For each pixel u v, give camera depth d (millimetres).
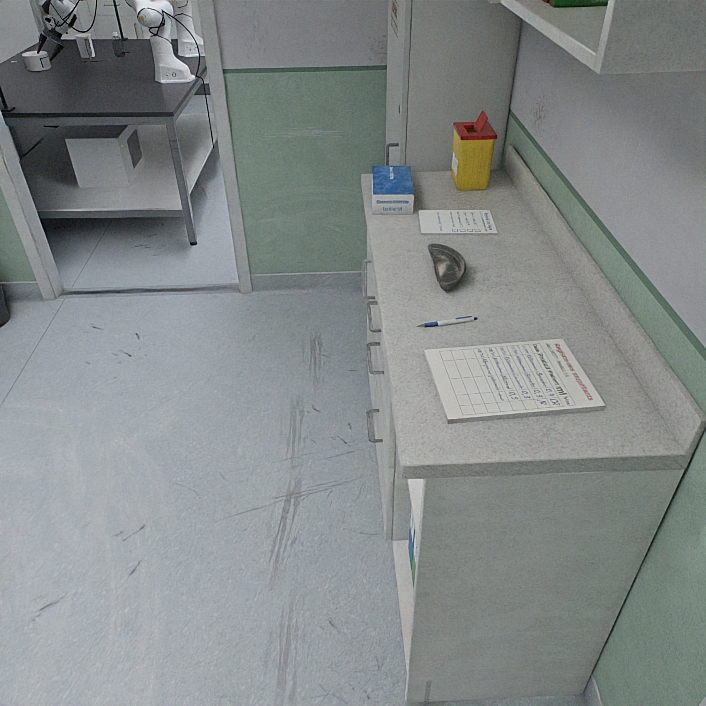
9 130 4286
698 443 1060
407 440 1101
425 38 1923
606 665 1473
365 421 2427
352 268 3127
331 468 2238
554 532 1190
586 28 874
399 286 1512
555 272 1555
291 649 1720
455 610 1346
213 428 2407
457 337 1344
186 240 3649
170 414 2472
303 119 2669
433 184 2003
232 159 2750
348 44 2500
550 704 1602
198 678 1663
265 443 2340
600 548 1228
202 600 1839
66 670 1686
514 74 2013
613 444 1089
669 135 1116
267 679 1658
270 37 2472
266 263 3088
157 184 3717
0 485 2197
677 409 1086
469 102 2046
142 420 2447
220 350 2801
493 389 1189
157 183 3729
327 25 2455
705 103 1009
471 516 1149
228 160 2752
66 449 2329
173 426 2418
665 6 709
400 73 2050
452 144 2128
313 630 1762
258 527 2040
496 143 2133
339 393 2560
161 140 4329
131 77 3660
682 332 1095
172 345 2835
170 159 4040
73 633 1766
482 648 1452
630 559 1256
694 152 1043
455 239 1702
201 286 3240
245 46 2487
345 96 2620
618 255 1326
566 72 1580
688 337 1077
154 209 3460
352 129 2705
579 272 1490
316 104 2634
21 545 2000
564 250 1581
